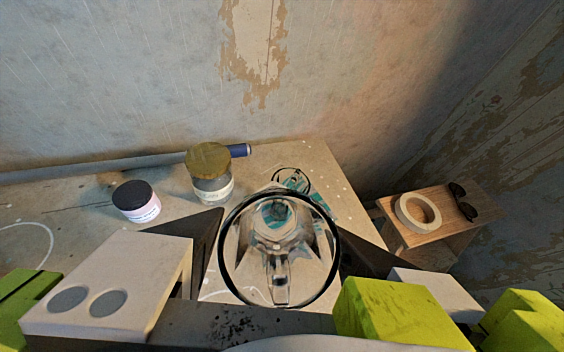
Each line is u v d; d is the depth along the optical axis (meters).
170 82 0.380
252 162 0.492
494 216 0.622
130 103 0.389
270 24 0.353
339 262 0.104
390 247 0.600
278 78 0.436
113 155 0.468
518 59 0.612
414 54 0.489
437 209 0.577
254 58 0.390
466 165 0.790
